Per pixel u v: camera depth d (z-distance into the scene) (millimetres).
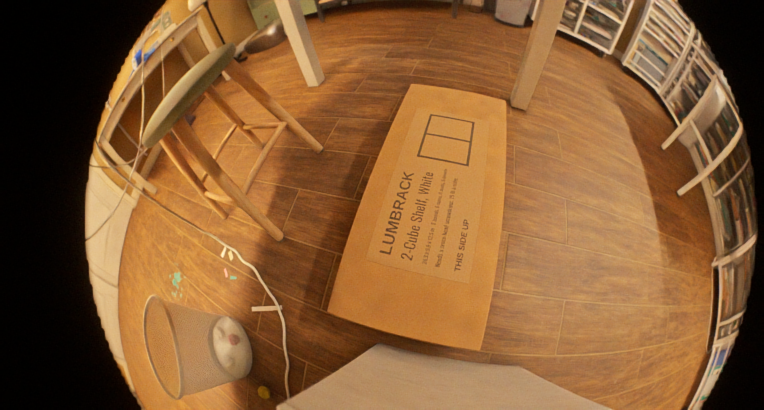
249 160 683
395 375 266
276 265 538
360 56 914
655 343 392
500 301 502
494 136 537
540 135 693
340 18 1253
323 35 1105
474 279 411
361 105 752
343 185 624
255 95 373
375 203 471
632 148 702
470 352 459
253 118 783
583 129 720
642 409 290
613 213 581
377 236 444
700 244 504
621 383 366
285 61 989
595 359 417
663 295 454
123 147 400
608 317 460
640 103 888
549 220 575
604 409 134
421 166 502
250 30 1241
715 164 296
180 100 175
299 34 558
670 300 440
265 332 466
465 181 487
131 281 454
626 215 577
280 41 1145
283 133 722
